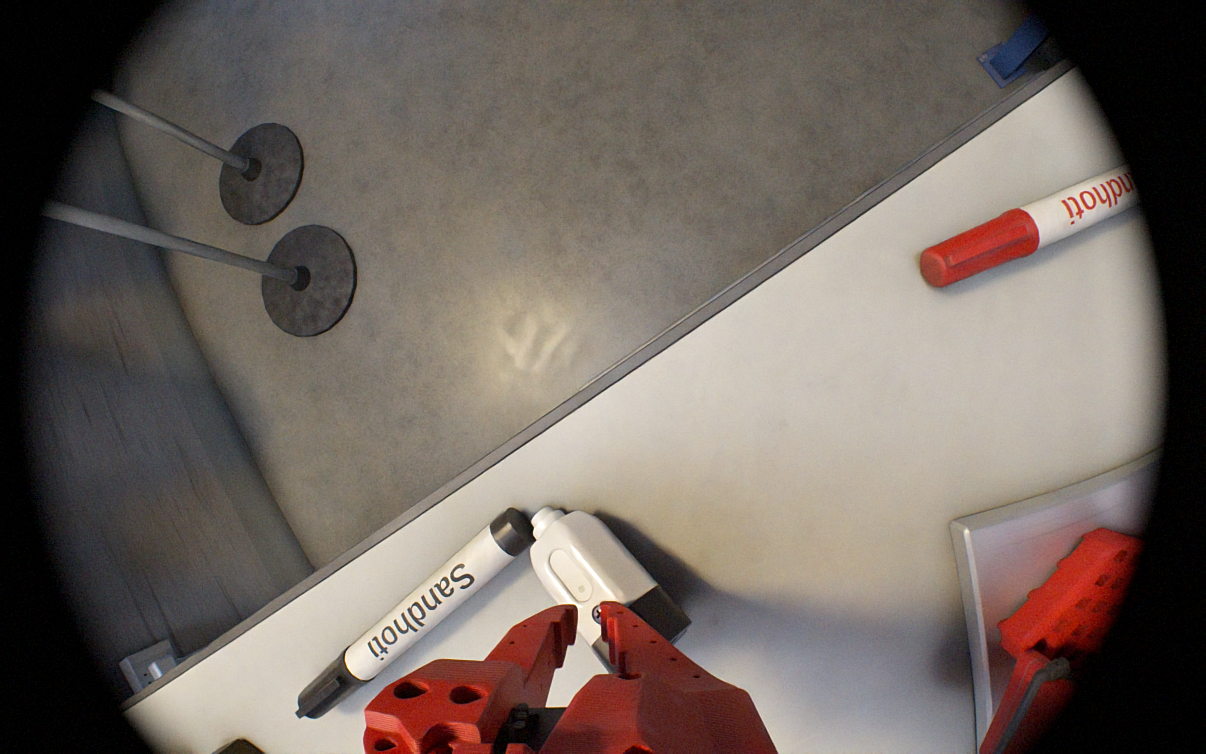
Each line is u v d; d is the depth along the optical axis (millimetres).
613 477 200
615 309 987
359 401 1077
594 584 168
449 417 1041
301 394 1103
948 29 883
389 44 1085
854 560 184
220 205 1157
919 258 182
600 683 81
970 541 165
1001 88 863
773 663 188
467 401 1035
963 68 878
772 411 190
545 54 1021
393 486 1060
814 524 187
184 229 1176
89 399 813
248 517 1014
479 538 194
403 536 214
